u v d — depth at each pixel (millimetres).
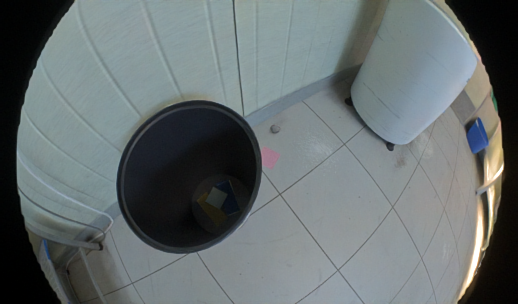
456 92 222
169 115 267
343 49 514
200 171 465
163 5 149
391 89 399
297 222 471
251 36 298
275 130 576
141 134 248
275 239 451
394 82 375
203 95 361
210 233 431
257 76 415
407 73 316
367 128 608
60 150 168
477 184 480
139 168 261
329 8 310
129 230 438
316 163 544
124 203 200
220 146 372
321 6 296
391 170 535
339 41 460
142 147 260
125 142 303
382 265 398
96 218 378
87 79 147
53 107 111
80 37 85
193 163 418
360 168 538
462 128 690
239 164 398
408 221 452
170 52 228
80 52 104
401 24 239
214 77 338
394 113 440
